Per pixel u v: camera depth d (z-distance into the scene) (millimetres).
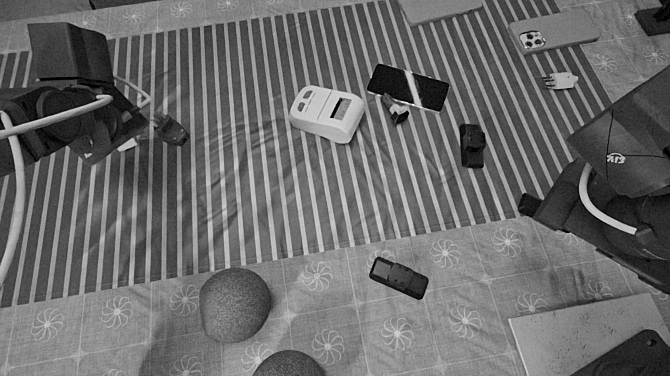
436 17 696
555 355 470
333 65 670
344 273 525
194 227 556
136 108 463
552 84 637
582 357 469
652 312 488
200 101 646
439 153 595
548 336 479
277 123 625
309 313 505
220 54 686
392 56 675
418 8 706
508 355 479
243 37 701
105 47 403
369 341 489
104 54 400
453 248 535
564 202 338
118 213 567
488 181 574
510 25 684
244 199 572
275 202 569
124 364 485
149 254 541
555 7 713
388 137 609
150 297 518
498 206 558
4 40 712
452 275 520
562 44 664
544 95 634
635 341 466
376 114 627
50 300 520
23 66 685
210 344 492
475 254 531
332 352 485
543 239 538
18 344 498
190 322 504
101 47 396
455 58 670
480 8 709
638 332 479
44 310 515
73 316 511
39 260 542
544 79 647
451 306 504
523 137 603
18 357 492
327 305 508
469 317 498
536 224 547
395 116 596
